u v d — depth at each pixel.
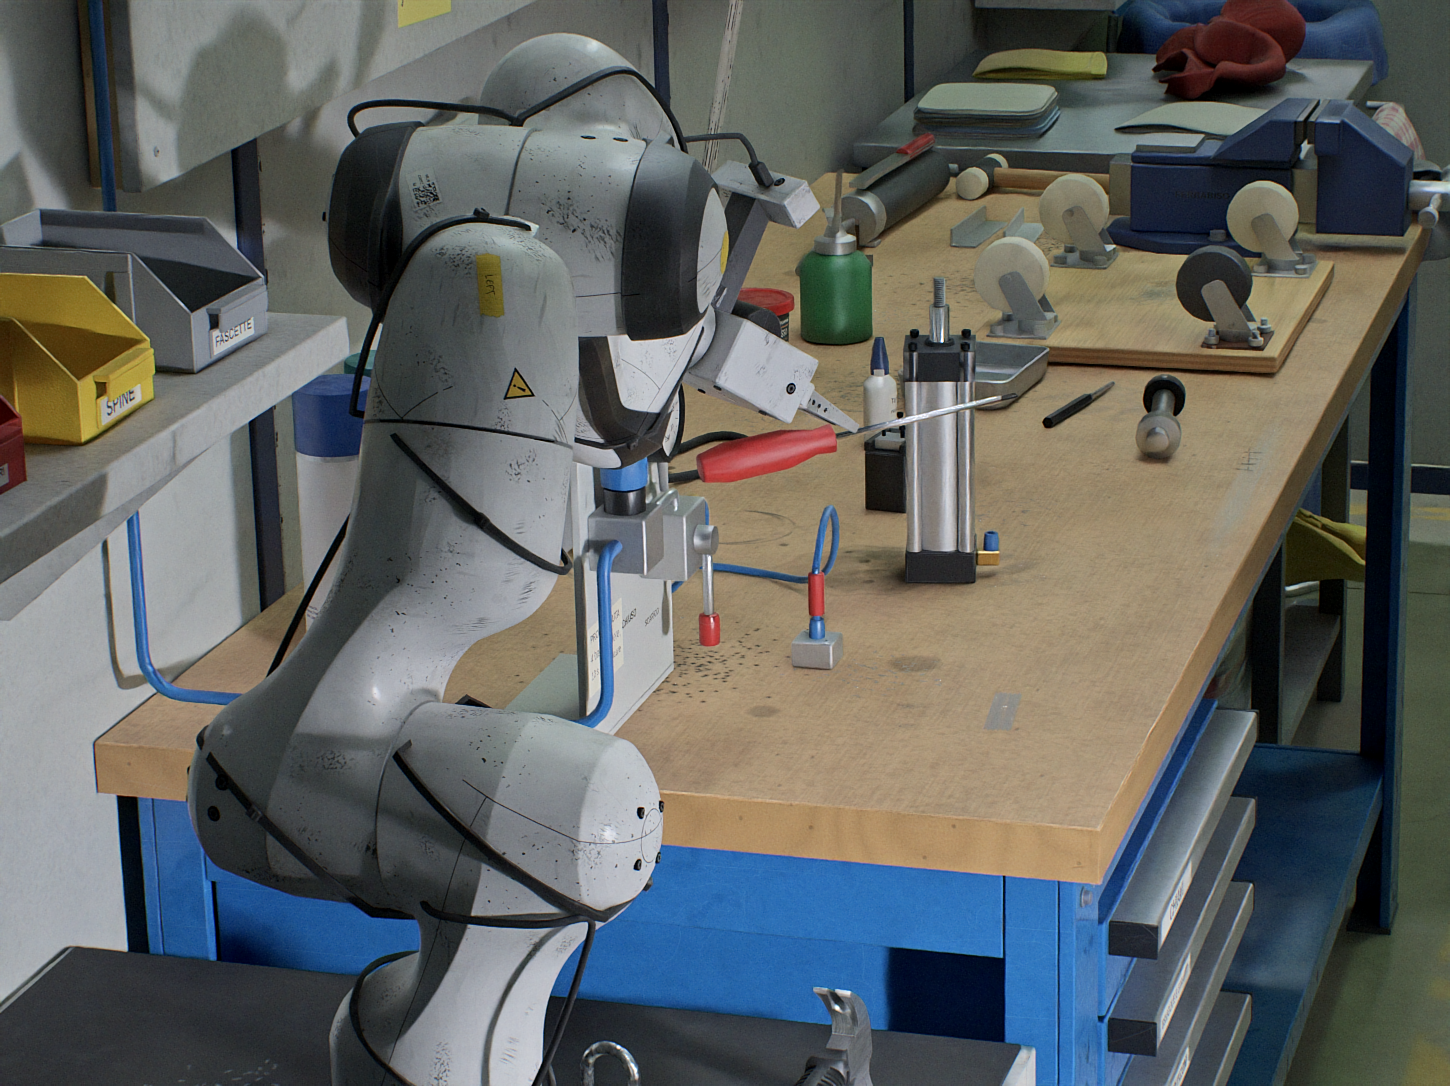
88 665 2.668
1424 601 5.666
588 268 1.988
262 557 2.952
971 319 3.797
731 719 2.692
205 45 2.679
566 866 1.861
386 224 1.990
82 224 2.432
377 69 2.994
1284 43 4.920
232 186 2.853
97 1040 2.501
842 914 2.572
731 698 2.734
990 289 3.645
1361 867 4.535
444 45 3.134
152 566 2.760
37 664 2.591
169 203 2.748
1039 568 3.011
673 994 2.725
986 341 3.590
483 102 2.092
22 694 2.572
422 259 1.927
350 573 1.917
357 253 2.001
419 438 1.901
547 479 1.919
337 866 1.905
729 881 2.589
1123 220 4.143
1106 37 5.880
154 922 2.734
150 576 2.758
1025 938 2.536
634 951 2.723
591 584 2.596
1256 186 3.847
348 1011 1.953
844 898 2.568
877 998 2.678
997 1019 2.655
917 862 2.521
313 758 1.902
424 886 1.888
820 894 2.572
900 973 2.667
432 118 3.247
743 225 2.566
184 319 2.311
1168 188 4.061
